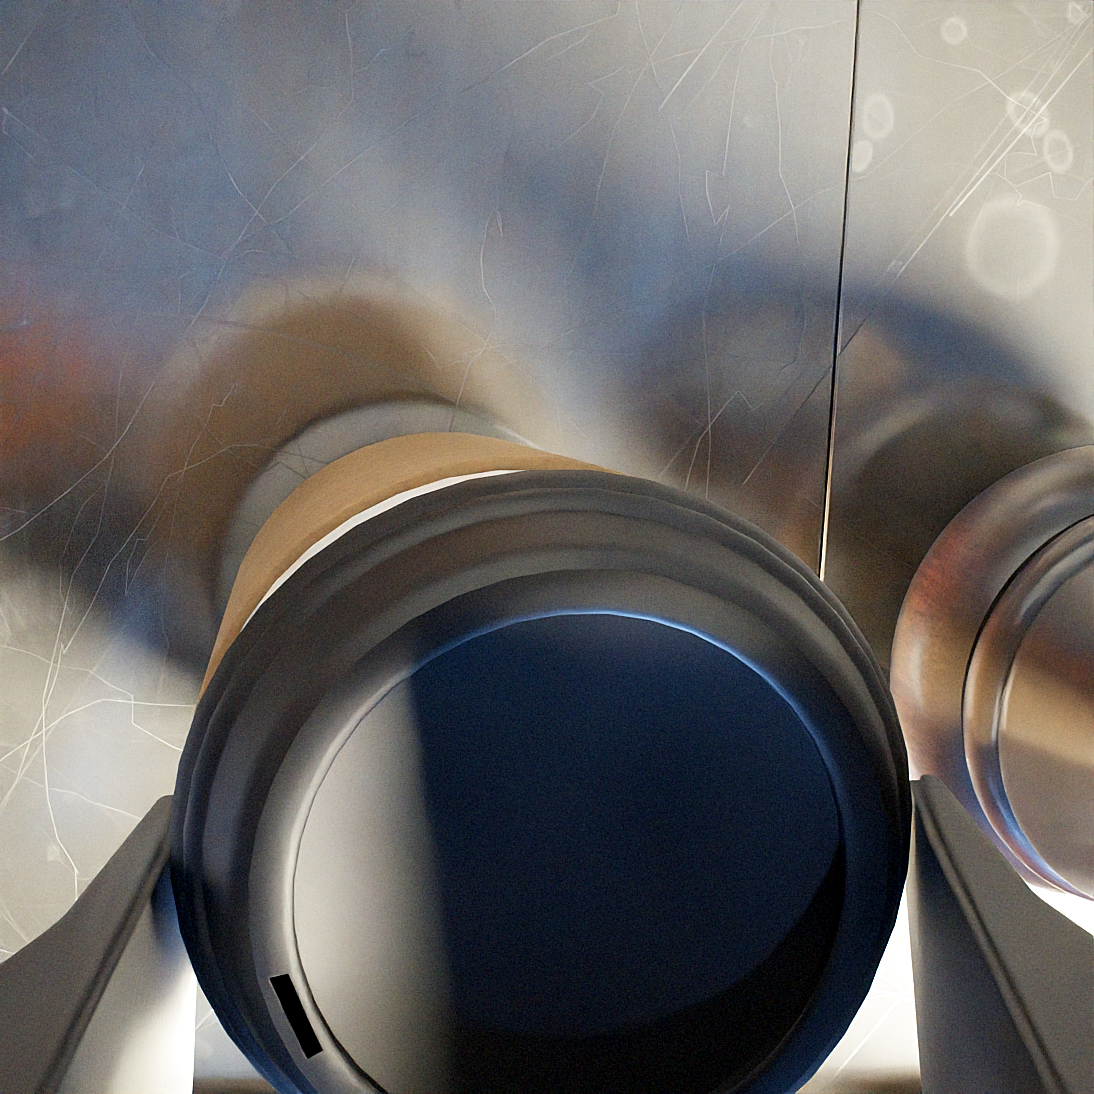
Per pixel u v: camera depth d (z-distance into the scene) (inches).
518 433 12.75
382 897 8.68
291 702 8.49
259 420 12.52
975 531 11.94
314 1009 8.61
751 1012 9.04
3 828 12.70
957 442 13.13
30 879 12.77
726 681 8.81
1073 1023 7.70
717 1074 9.06
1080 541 11.42
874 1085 13.75
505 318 12.63
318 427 12.58
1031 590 11.42
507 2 12.33
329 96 12.28
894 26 12.66
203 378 12.44
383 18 12.25
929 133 12.80
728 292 12.78
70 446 12.39
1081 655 10.91
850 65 12.67
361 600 8.63
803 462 13.01
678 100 12.56
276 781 8.45
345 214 12.40
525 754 8.71
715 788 8.86
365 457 11.34
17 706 12.59
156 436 12.45
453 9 12.30
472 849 8.72
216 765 8.81
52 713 12.63
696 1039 9.02
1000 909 8.47
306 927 8.63
